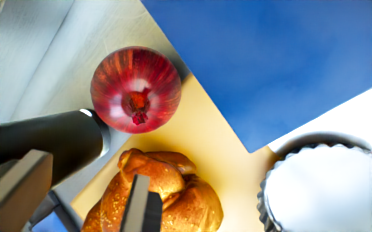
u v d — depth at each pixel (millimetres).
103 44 257
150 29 230
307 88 108
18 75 297
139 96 173
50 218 367
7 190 69
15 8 217
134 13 232
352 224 195
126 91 174
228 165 231
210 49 122
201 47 123
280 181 212
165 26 128
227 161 231
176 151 252
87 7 254
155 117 190
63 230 360
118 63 175
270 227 217
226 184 238
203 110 228
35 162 83
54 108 317
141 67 176
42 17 247
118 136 281
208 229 200
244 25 112
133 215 76
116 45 250
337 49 99
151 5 129
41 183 89
